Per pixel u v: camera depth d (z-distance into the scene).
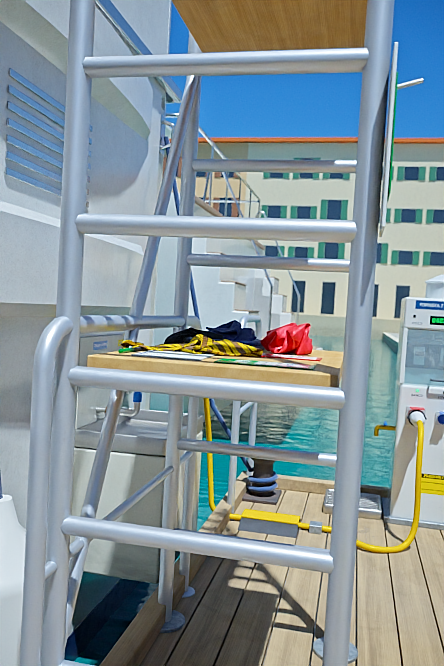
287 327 1.619
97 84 2.398
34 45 2.008
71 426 1.220
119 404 1.485
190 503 2.245
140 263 3.035
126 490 2.439
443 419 3.102
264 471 3.421
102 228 1.184
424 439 3.138
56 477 1.215
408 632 2.077
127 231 1.175
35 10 1.857
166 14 3.290
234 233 1.130
